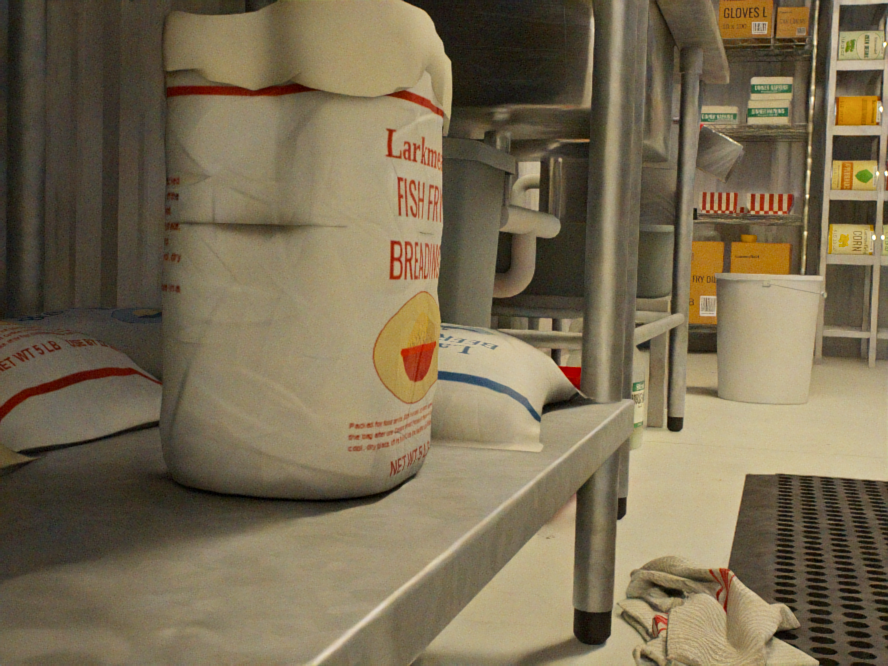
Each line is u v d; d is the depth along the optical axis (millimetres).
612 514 1179
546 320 4722
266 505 632
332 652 403
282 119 642
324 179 625
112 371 898
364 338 634
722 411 3213
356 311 631
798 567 1490
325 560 521
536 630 1231
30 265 1341
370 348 636
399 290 648
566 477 832
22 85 1326
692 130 2735
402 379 661
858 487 2067
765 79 5147
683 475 2189
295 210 633
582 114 1906
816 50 5045
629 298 1757
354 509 629
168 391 658
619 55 1148
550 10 1824
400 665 475
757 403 3438
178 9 1809
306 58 616
